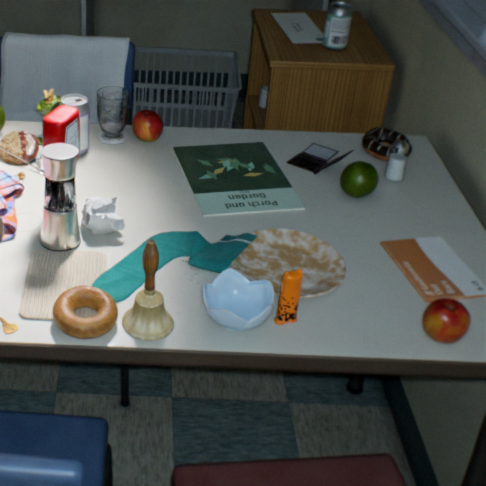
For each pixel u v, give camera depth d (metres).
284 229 1.516
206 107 3.677
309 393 2.205
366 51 2.242
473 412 1.667
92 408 2.143
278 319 1.314
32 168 1.730
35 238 1.511
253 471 1.399
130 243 1.503
